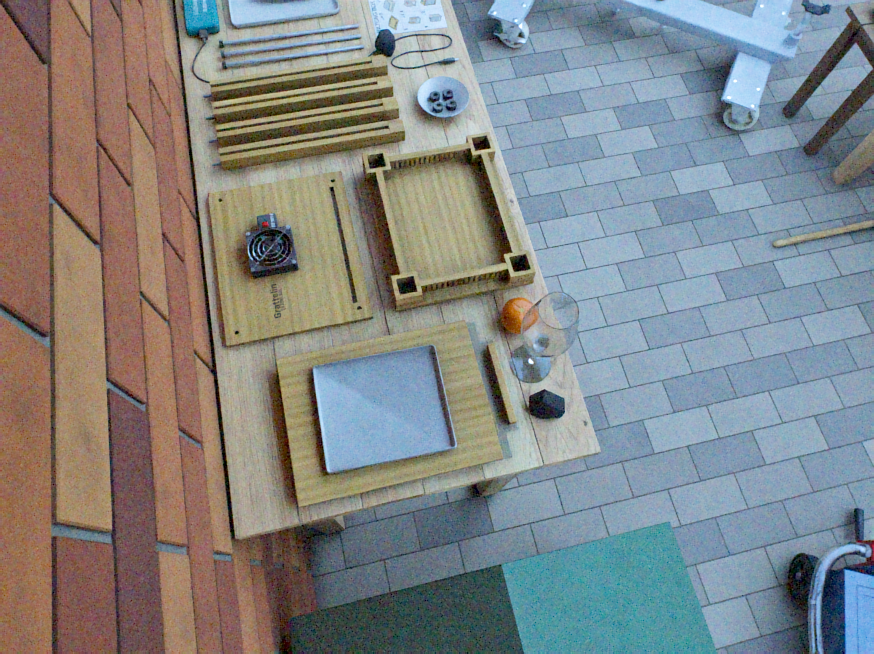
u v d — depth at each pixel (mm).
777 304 2099
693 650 1130
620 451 1891
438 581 1040
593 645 1023
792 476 1880
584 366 1991
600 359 2002
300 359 1050
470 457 997
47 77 629
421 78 1320
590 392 1958
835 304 2106
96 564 526
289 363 1046
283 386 1031
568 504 1826
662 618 1125
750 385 1986
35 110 586
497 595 990
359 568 1740
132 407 674
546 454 1026
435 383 1040
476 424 1018
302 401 1022
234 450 1011
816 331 2066
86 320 604
